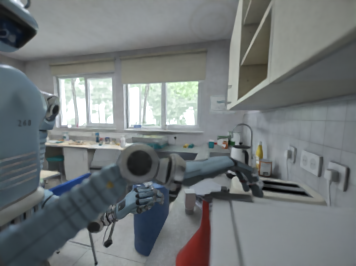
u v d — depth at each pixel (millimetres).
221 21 2051
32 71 3604
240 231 199
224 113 2637
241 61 918
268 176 1128
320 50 200
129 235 1771
